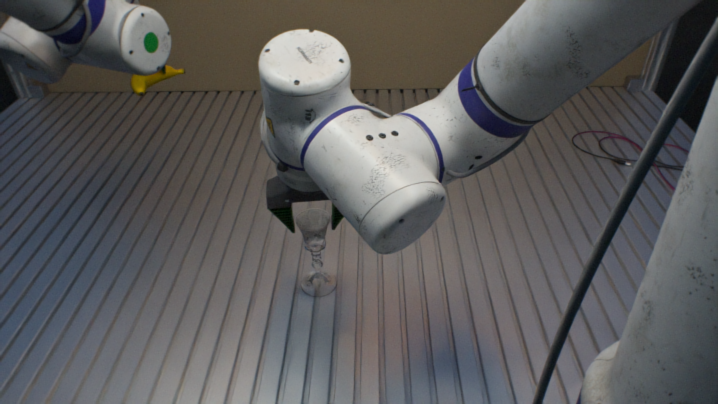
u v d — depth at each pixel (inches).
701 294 10.55
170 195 46.39
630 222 42.35
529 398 29.88
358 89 63.48
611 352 16.16
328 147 21.73
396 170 20.76
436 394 30.31
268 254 39.97
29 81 62.67
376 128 22.12
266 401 29.99
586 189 46.10
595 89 62.35
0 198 46.44
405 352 33.11
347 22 58.69
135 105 61.39
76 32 27.49
